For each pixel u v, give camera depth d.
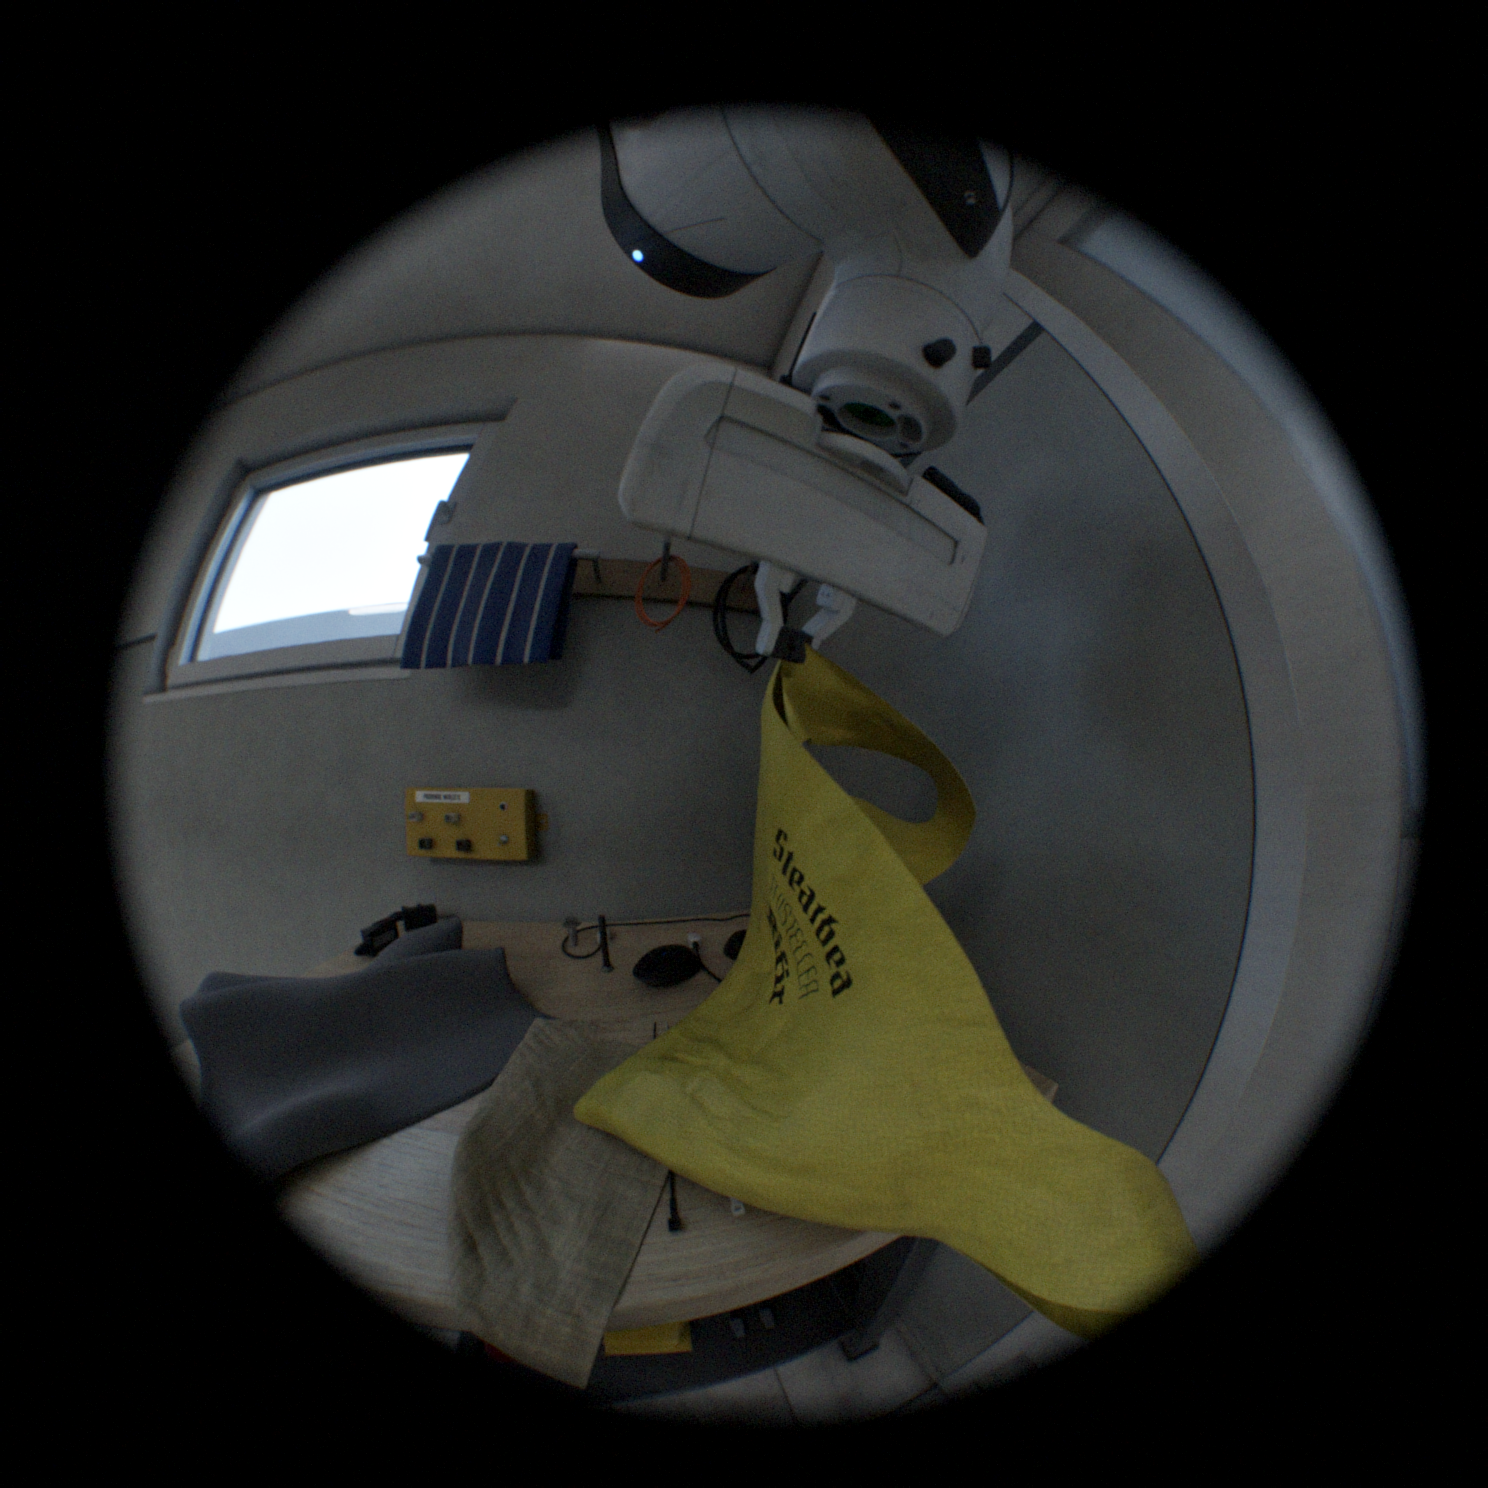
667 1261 0.061
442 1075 0.136
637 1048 0.226
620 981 0.337
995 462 0.212
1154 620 0.127
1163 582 0.115
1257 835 0.074
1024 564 0.214
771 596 0.151
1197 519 0.083
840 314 0.069
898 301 0.058
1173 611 0.114
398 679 0.428
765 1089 0.120
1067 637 0.190
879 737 0.194
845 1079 0.100
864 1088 0.093
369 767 0.394
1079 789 0.188
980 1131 0.065
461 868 0.453
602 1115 0.125
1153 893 0.129
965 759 0.294
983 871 0.268
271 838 0.275
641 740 0.590
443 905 0.431
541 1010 0.256
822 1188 0.072
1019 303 0.112
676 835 0.599
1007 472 0.204
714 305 0.542
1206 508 0.075
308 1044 0.080
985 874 0.265
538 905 0.499
